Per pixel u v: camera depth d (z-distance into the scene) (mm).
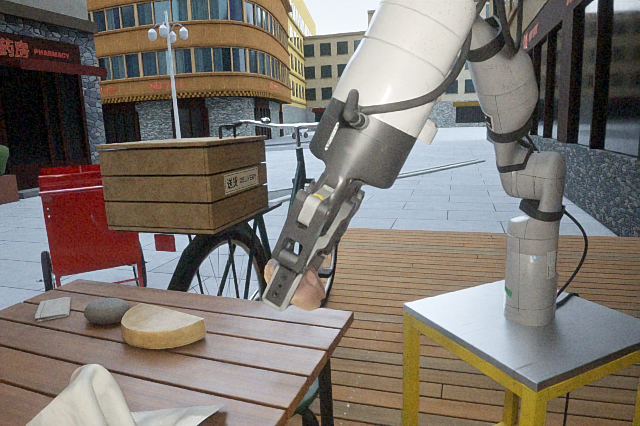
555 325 841
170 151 1061
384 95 310
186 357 570
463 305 953
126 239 2686
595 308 905
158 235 1142
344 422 1520
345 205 347
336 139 325
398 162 335
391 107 305
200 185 1055
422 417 1526
